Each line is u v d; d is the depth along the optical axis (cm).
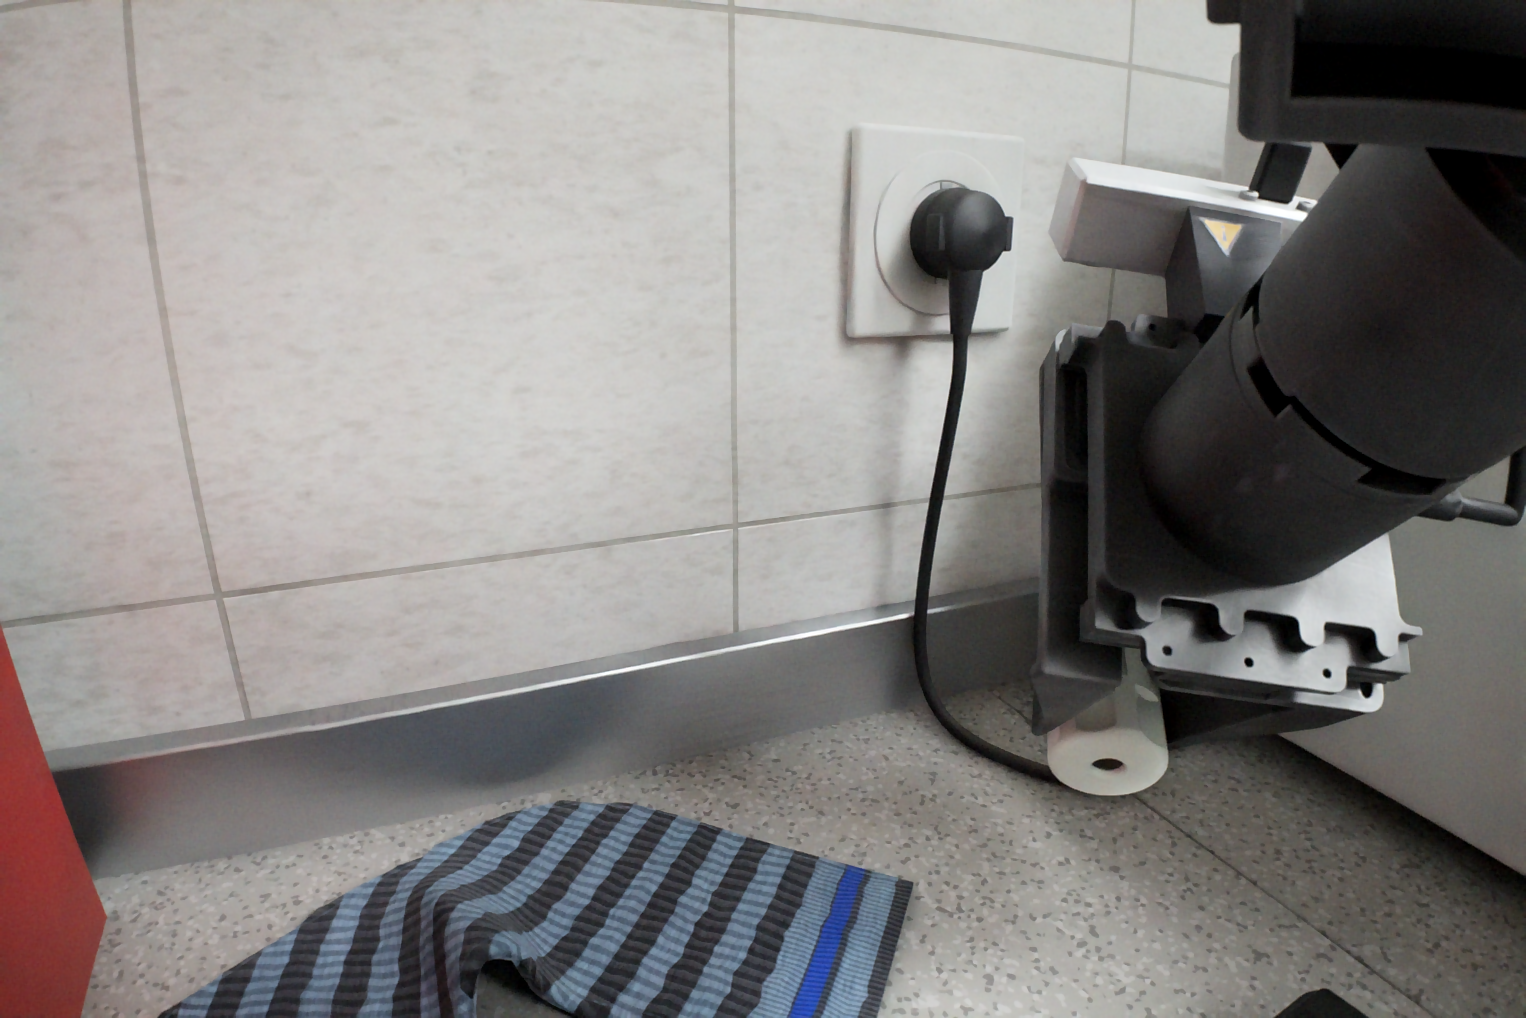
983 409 38.2
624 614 34.4
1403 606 27.9
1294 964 23.9
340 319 27.0
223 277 25.2
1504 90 8.5
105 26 21.7
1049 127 35.0
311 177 25.4
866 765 35.2
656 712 34.5
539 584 32.5
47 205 22.6
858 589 38.6
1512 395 10.8
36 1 20.6
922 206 32.4
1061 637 20.3
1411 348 11.3
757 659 35.7
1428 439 12.3
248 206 24.9
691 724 35.4
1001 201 34.1
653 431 32.4
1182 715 24.6
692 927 26.0
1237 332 15.3
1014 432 39.3
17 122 21.5
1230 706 22.2
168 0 22.2
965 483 39.1
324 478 28.3
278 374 26.8
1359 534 15.4
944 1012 23.2
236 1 22.9
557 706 32.7
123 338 24.6
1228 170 32.2
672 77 28.6
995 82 33.4
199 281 25.0
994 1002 23.5
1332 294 12.3
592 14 27.0
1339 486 14.3
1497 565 24.6
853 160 31.7
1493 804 25.1
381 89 25.3
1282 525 16.0
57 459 24.8
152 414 25.6
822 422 35.1
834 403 35.1
